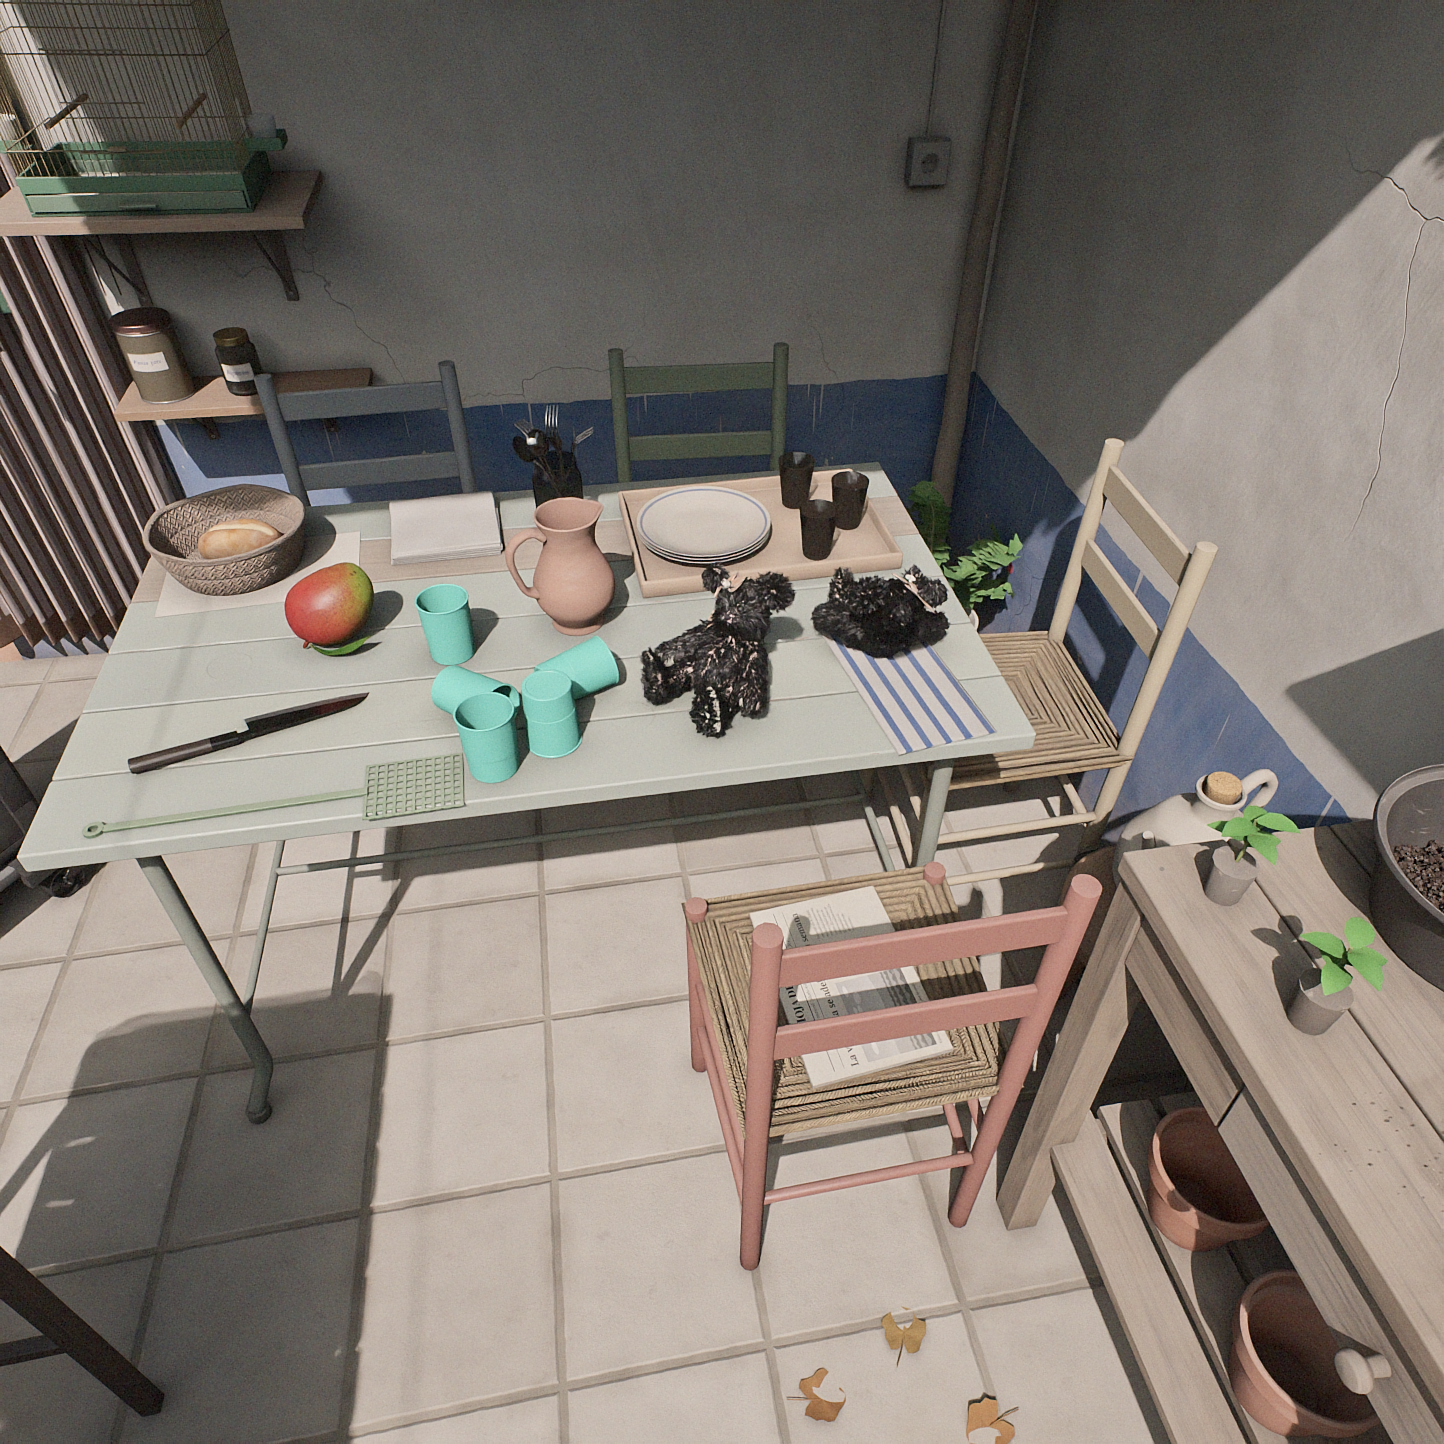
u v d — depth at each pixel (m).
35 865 1.271
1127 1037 1.916
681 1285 1.595
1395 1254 0.825
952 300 2.509
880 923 1.550
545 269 2.298
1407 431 1.326
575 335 2.404
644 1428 1.460
